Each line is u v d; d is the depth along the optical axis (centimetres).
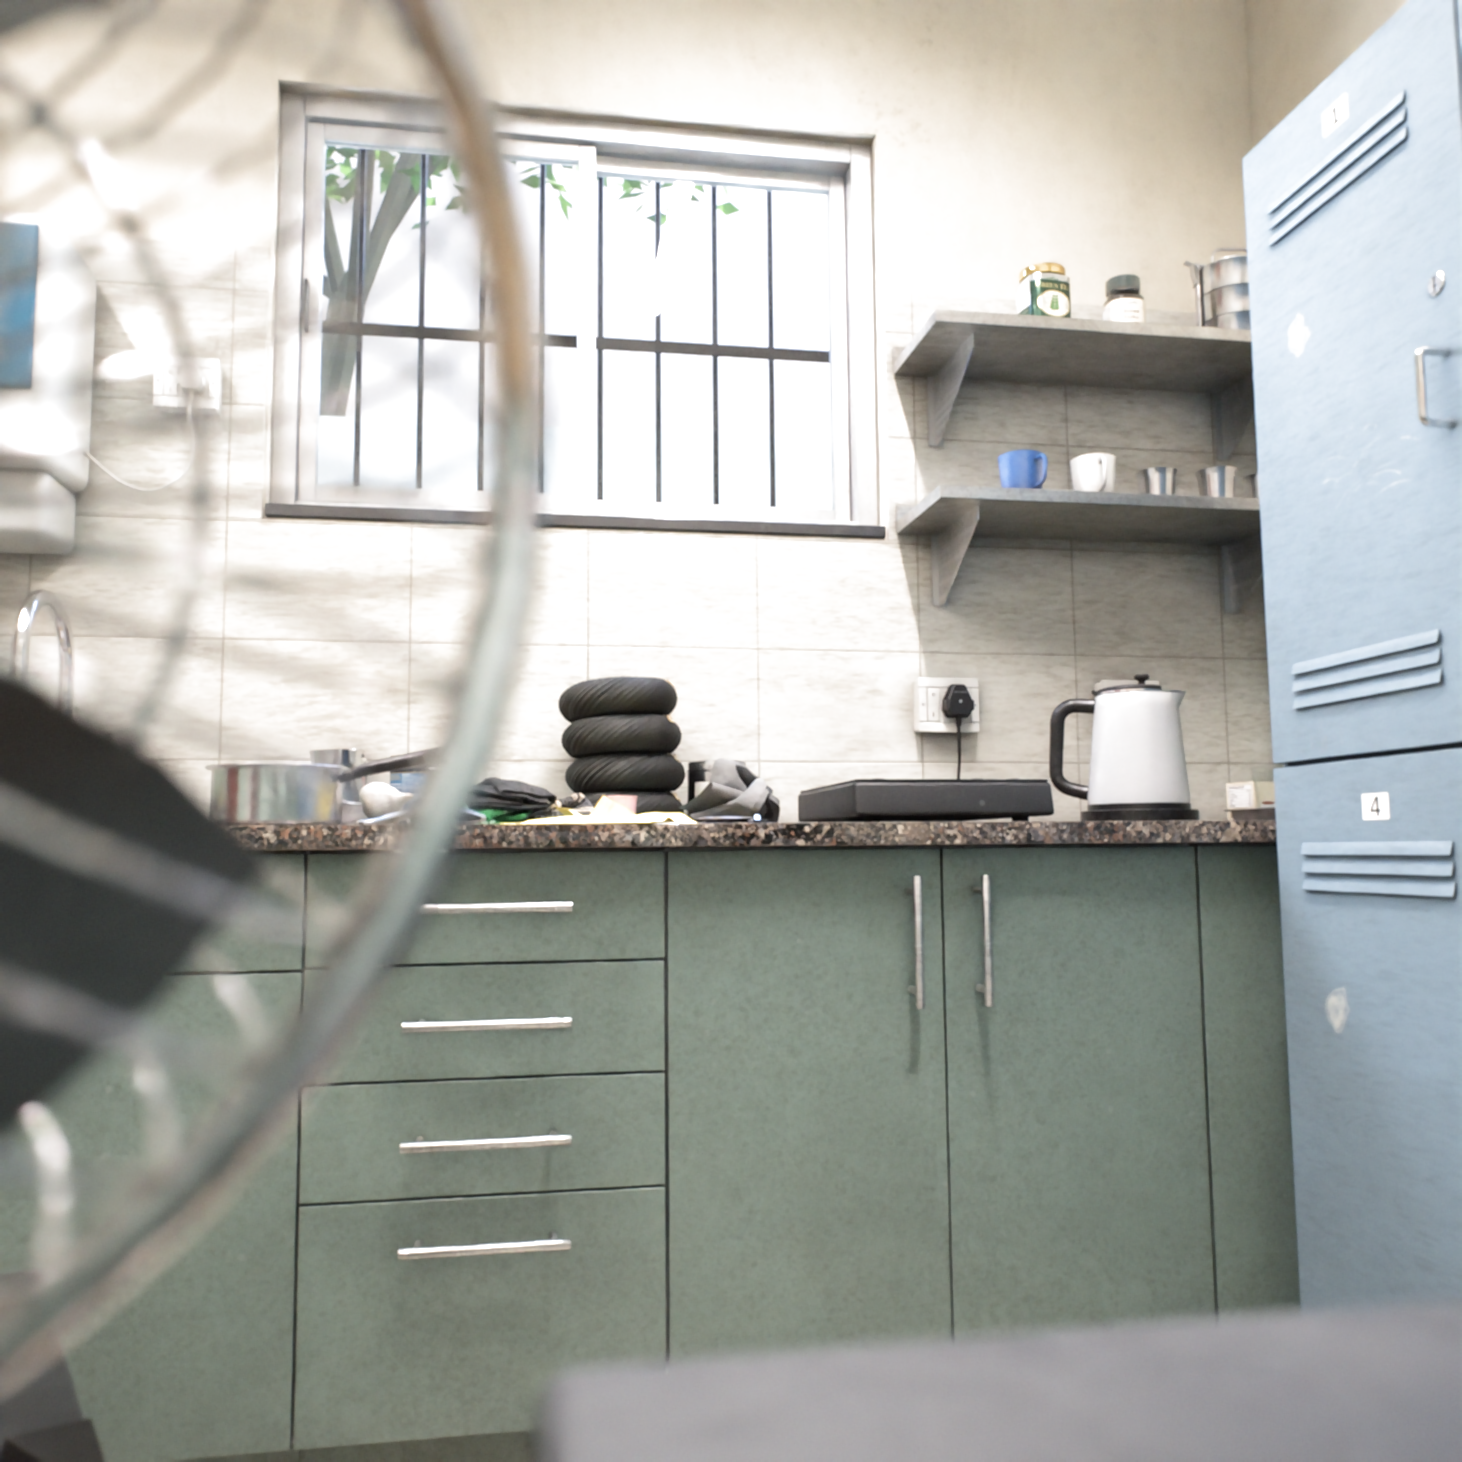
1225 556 239.2
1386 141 145.0
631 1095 156.6
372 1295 149.2
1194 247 245.8
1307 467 159.0
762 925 161.5
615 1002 157.4
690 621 220.5
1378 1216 144.9
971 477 232.2
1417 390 134.2
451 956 154.6
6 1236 143.2
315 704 208.2
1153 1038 169.1
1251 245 171.6
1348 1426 17.6
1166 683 234.8
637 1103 156.7
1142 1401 18.5
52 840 11.1
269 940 151.1
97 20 11.6
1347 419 151.4
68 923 15.4
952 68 240.6
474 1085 153.5
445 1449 155.0
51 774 15.8
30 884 15.3
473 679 15.2
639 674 218.0
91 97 212.4
